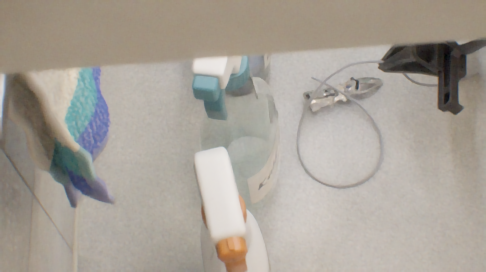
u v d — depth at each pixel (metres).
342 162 0.979
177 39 0.365
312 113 1.009
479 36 0.374
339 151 0.986
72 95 0.649
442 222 0.942
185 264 0.936
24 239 0.781
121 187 0.980
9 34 0.356
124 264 0.939
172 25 0.356
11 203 0.753
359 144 0.988
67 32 0.357
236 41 0.368
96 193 0.695
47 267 0.845
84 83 0.672
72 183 0.695
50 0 0.338
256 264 0.795
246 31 0.362
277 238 0.944
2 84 0.530
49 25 0.352
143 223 0.959
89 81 0.685
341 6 0.351
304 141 0.993
